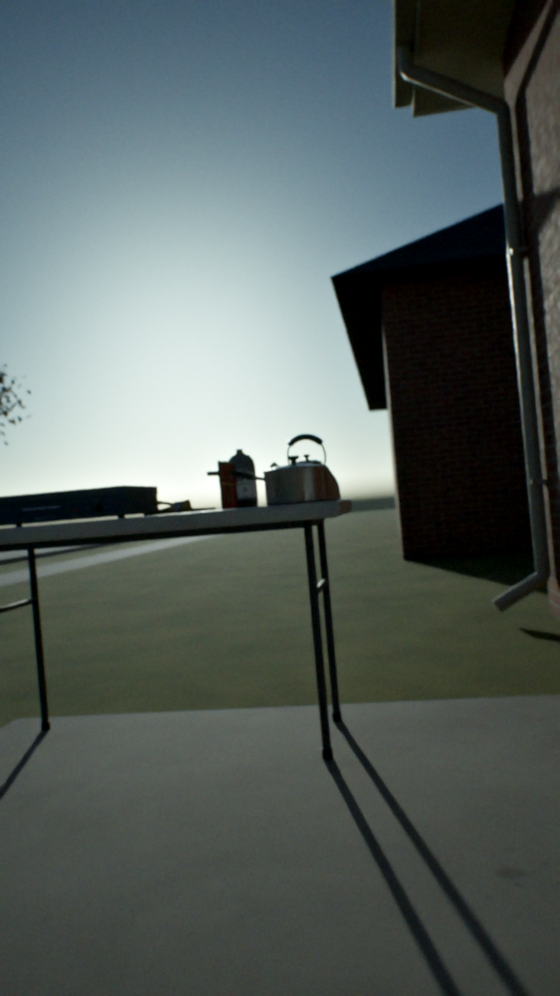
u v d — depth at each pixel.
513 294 3.925
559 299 3.290
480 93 3.928
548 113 3.202
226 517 2.004
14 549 2.148
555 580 3.886
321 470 2.049
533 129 3.507
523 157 3.780
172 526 2.027
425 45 3.943
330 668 2.441
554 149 3.154
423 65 4.127
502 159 3.925
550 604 4.072
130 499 2.293
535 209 3.610
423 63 4.107
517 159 3.932
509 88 3.981
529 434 3.905
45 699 2.628
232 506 2.122
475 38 3.919
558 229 3.202
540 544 3.898
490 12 3.715
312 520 2.133
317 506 1.968
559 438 3.519
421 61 4.087
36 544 2.138
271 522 1.996
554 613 3.985
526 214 3.826
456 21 3.763
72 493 2.290
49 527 2.080
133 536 2.095
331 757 2.084
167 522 2.029
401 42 3.983
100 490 2.276
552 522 3.837
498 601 3.938
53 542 2.130
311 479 2.021
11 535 2.096
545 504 3.975
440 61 4.102
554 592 3.938
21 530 2.092
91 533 2.061
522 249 3.879
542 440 3.911
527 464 3.925
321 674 2.085
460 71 4.217
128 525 2.045
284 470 2.015
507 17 3.766
